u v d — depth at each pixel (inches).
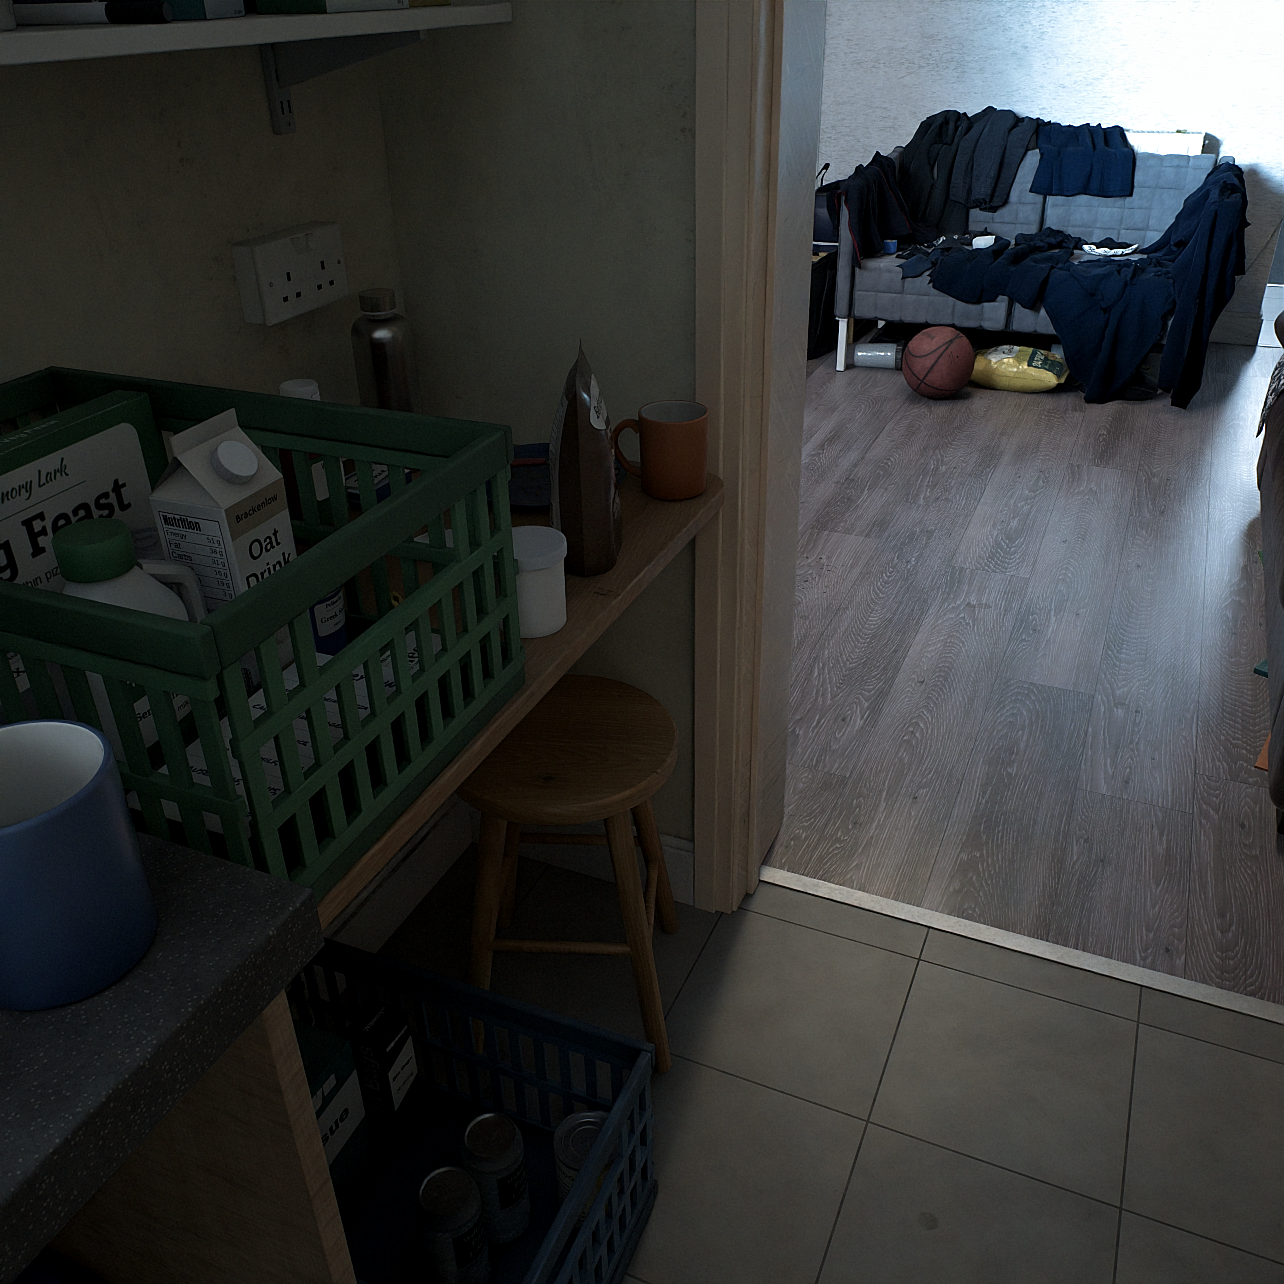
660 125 50.87
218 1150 26.86
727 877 69.87
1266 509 107.75
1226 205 136.58
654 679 65.60
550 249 55.83
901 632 101.10
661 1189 55.28
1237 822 77.78
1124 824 77.88
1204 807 79.24
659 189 52.23
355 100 54.31
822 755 85.53
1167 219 161.03
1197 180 158.07
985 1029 63.14
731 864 69.30
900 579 109.87
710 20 47.33
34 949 18.33
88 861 18.33
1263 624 100.82
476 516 34.34
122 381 40.02
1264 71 158.01
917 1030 63.19
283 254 49.78
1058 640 99.26
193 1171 27.98
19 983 18.62
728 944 69.12
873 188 157.97
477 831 77.09
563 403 43.89
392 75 55.00
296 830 28.84
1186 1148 56.53
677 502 52.86
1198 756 84.33
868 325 188.45
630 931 57.84
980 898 72.02
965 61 172.23
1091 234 165.53
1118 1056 61.37
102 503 37.90
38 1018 19.00
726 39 47.47
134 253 44.42
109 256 43.40
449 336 60.53
